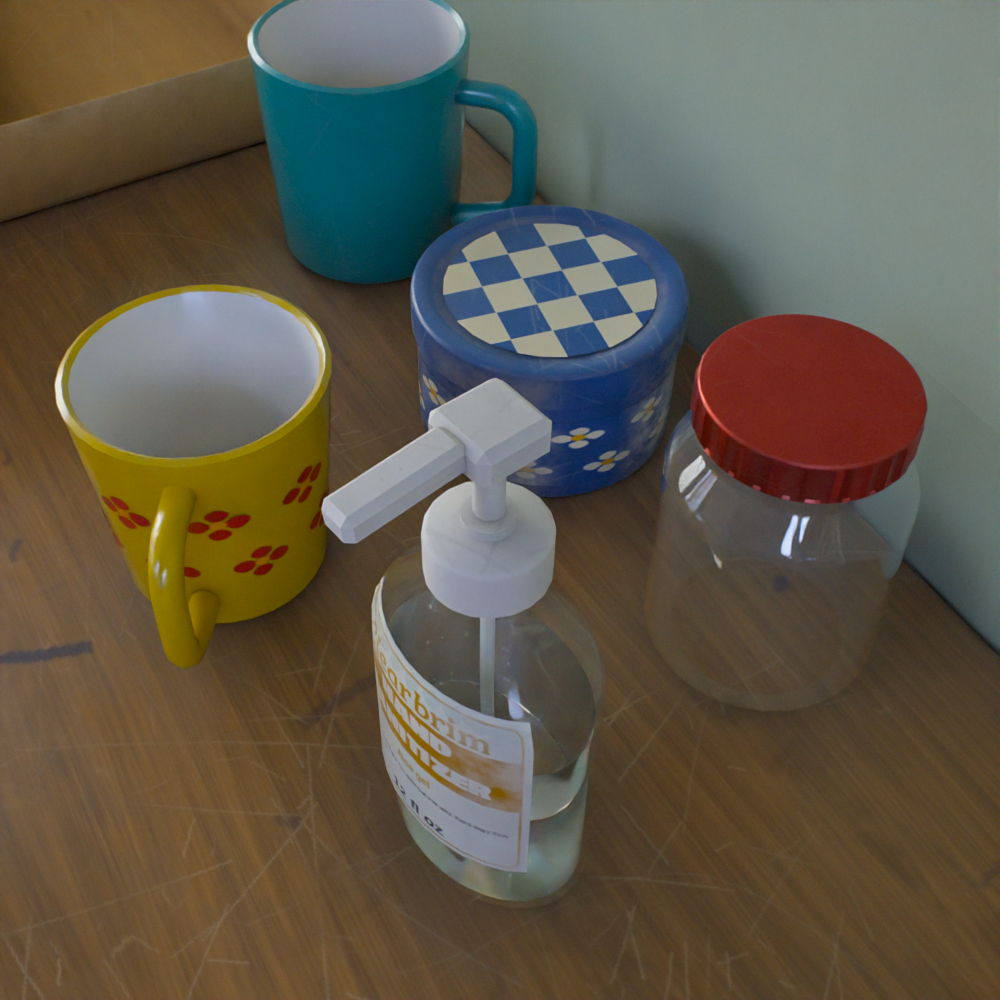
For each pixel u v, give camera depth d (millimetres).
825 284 495
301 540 466
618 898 411
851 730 453
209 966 395
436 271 519
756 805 433
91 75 731
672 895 412
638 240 531
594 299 508
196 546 442
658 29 532
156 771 440
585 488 522
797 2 454
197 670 468
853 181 461
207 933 402
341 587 493
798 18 457
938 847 423
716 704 460
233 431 508
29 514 516
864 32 431
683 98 534
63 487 526
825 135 466
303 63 606
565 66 606
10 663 469
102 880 414
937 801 435
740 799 435
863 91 441
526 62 637
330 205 579
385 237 590
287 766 442
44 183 638
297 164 570
